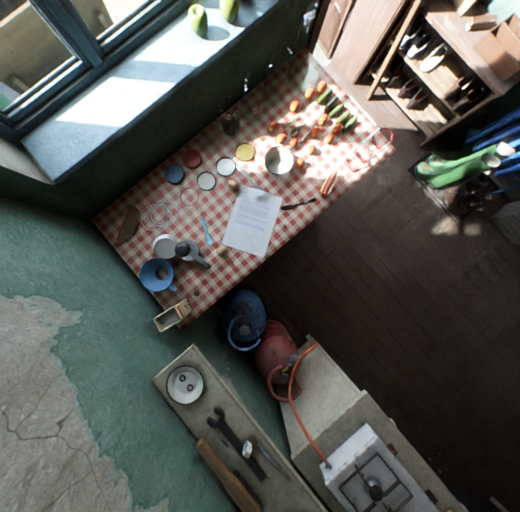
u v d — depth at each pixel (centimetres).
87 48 52.0
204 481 44.0
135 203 78.0
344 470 69.8
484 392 148.7
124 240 75.9
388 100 158.4
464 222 154.2
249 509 45.0
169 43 58.9
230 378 86.4
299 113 79.5
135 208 76.2
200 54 58.7
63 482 27.2
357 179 78.4
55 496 25.8
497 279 152.3
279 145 79.0
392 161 156.3
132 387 44.9
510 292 151.9
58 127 57.8
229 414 49.5
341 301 151.6
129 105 58.1
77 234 67.4
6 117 53.7
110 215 77.8
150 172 82.6
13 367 30.9
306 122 78.5
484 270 152.6
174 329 76.1
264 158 73.1
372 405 78.6
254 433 49.3
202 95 69.0
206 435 49.3
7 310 35.5
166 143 75.6
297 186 78.3
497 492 145.8
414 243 153.5
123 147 64.6
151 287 71.2
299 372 120.0
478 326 150.8
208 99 72.3
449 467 146.5
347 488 69.5
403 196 155.1
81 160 57.7
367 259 153.0
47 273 47.3
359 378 149.2
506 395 148.6
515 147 134.6
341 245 153.5
